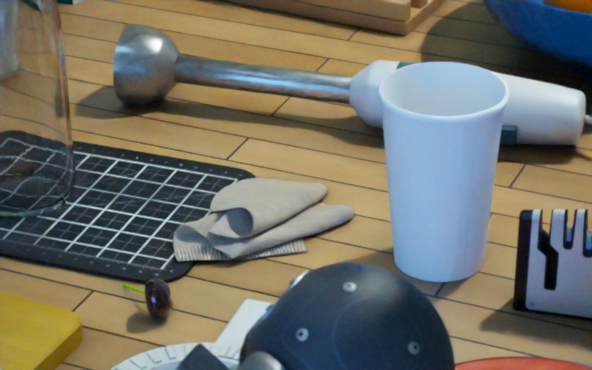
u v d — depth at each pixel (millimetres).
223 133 1392
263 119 1414
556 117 1328
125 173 1327
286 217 1242
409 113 1120
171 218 1264
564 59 1422
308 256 1219
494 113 1124
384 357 585
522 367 1064
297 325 594
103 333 1136
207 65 1413
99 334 1135
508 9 1424
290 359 590
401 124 1132
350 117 1414
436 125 1119
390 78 1175
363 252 1222
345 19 1581
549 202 1282
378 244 1232
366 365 584
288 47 1541
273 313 605
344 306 592
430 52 1527
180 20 1600
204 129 1399
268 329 602
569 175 1319
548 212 1269
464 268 1184
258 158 1353
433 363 596
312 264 1209
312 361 586
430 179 1142
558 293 1138
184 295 1176
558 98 1331
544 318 1143
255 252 1221
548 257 1136
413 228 1169
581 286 1131
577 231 1118
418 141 1130
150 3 1637
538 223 1124
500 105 1130
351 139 1379
